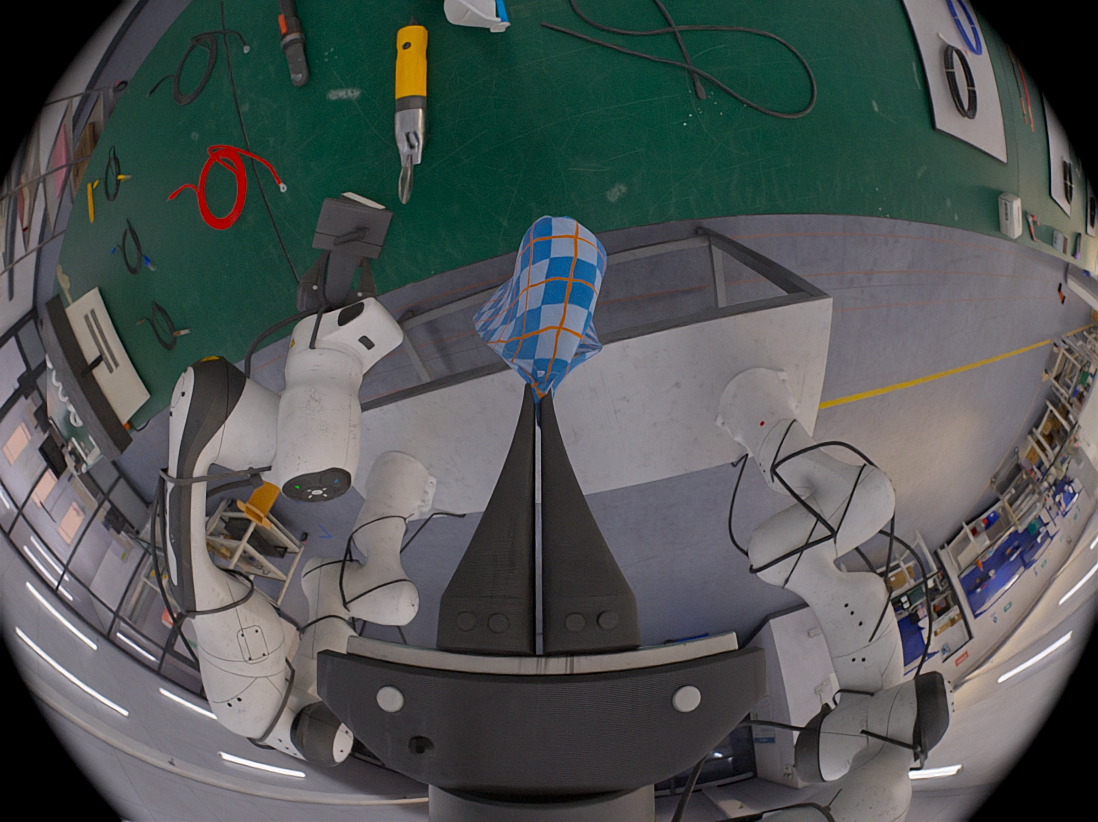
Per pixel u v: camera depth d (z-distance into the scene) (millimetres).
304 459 249
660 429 729
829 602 317
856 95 241
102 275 387
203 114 256
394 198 423
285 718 219
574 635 65
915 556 296
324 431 265
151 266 414
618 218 441
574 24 264
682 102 326
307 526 2530
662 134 360
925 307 1123
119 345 522
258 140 327
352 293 367
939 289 1036
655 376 650
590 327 240
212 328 540
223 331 546
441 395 694
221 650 182
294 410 261
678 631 3783
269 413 277
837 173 341
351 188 407
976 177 209
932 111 177
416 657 68
